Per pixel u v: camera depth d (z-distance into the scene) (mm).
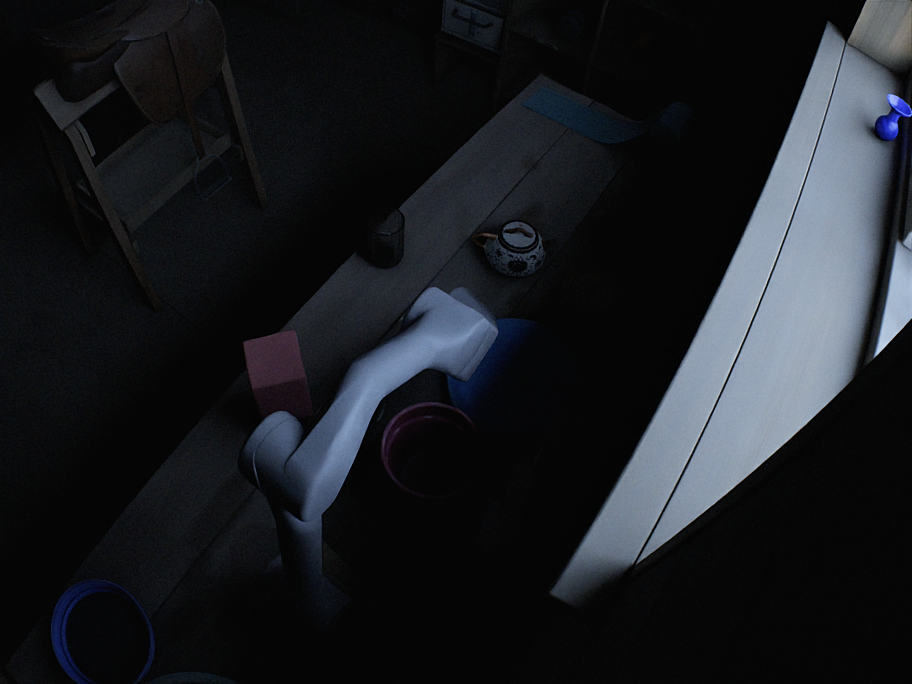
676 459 514
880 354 211
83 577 870
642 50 2431
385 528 981
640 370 1164
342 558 949
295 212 2440
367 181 2549
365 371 560
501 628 916
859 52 927
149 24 1583
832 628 134
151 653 803
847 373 573
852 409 212
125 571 889
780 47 1946
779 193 691
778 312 602
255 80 2840
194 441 1017
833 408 236
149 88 1687
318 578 723
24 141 2568
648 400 1135
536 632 795
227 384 2055
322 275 2303
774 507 244
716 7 1902
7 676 764
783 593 179
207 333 2142
